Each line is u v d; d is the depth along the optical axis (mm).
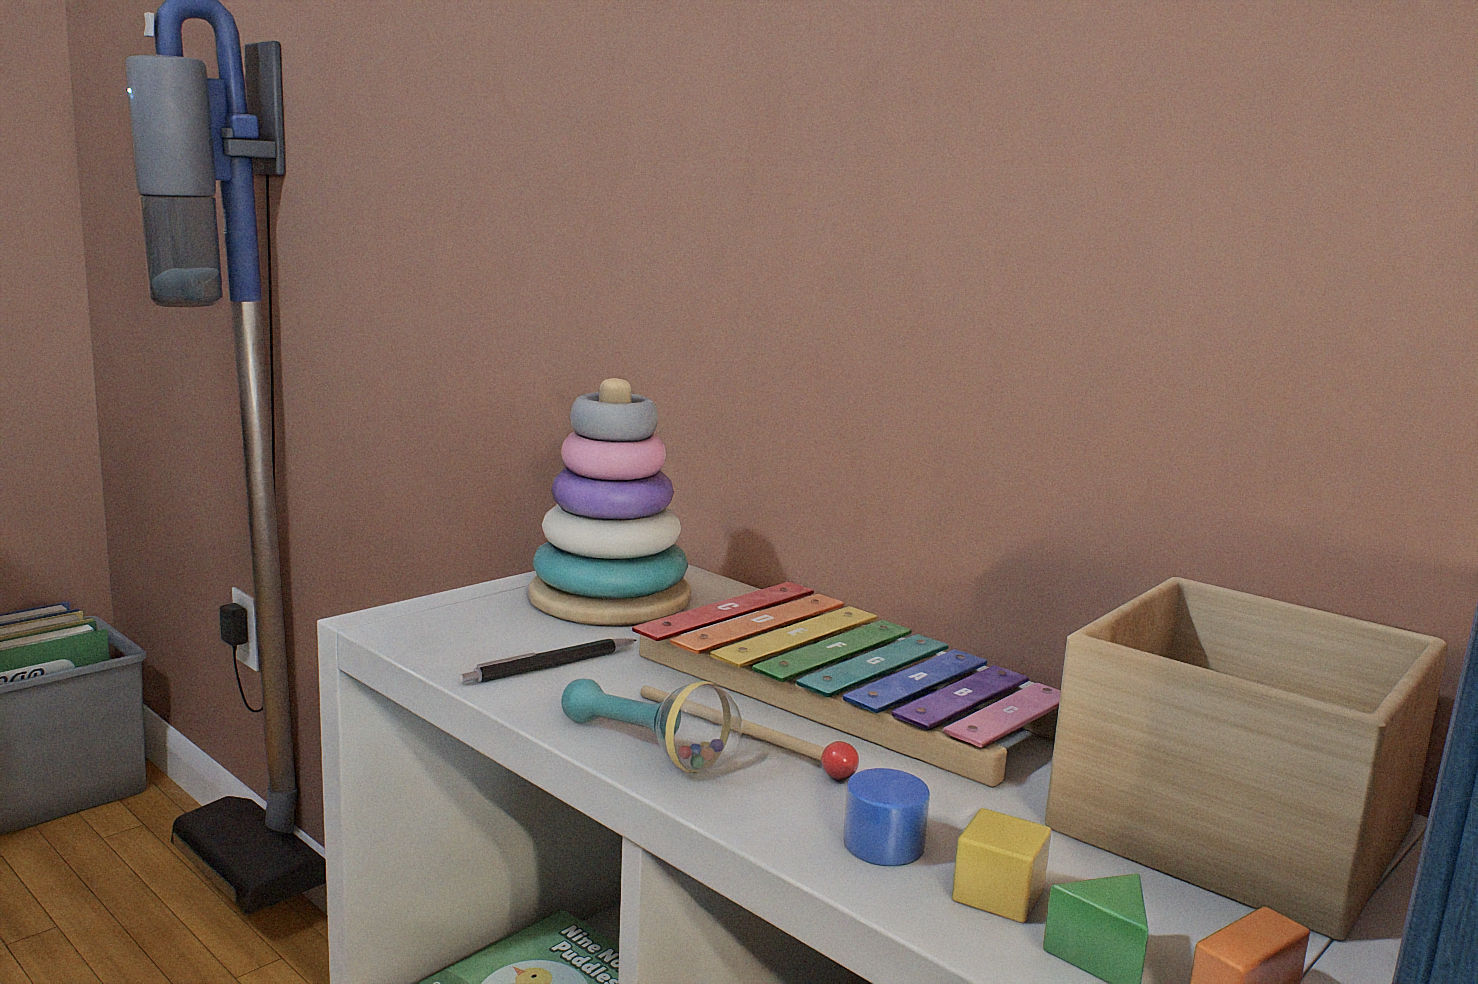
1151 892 585
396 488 1437
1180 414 759
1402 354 667
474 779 991
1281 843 561
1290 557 724
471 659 830
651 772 680
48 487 2073
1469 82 627
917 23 852
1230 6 704
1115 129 763
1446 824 386
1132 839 609
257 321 1551
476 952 1031
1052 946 529
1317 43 675
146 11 1737
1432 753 685
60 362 2047
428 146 1292
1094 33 764
